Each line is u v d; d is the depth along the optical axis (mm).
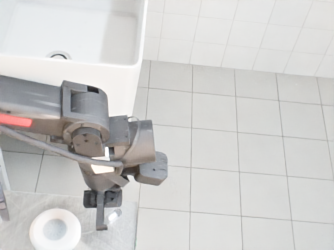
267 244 2034
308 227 2095
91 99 683
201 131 2320
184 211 2084
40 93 659
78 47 1795
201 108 2396
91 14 1896
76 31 1838
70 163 2158
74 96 686
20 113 639
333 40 2385
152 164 802
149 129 734
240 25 2336
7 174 2099
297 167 2259
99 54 1785
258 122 2382
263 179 2206
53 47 1783
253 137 2330
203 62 2535
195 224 2053
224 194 2145
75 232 938
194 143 2278
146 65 2517
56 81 1411
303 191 2191
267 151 2292
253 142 2314
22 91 649
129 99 1475
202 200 2118
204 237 2025
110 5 1886
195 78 2500
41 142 665
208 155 2249
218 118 2372
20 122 655
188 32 2383
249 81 2523
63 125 672
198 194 2133
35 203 982
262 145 2309
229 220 2078
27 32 1812
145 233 2010
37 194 993
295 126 2389
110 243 950
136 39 1837
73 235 934
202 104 2411
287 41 2402
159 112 2359
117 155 731
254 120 2386
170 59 2528
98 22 1875
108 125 685
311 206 2153
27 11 1872
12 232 944
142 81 2456
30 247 931
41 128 668
